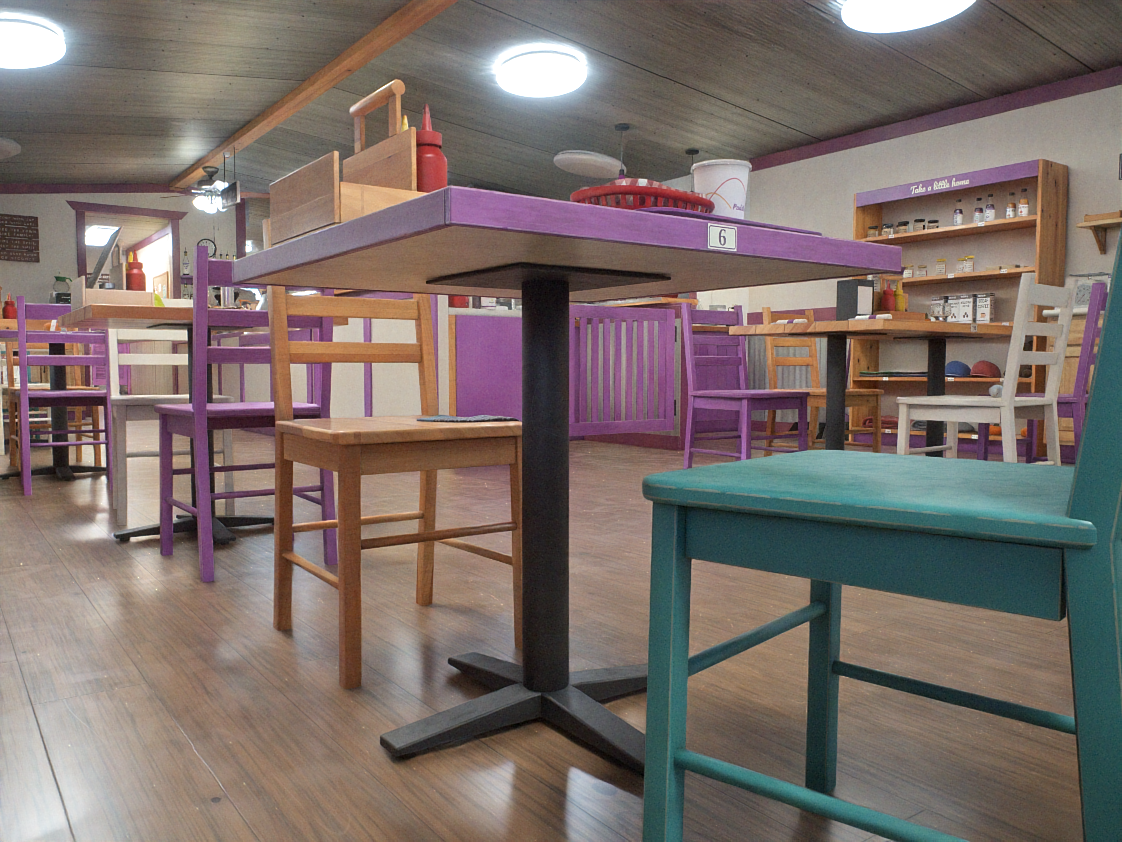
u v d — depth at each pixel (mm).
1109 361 626
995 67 5560
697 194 1240
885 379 6394
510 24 5524
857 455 1103
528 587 1400
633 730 1289
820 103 6398
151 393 12720
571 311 5463
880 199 6371
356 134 1353
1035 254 5819
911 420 6477
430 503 2070
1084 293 5402
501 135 7716
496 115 7226
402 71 6452
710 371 7707
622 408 6517
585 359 5553
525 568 1404
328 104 7292
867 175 6860
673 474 906
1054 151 5728
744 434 3915
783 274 1355
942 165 6356
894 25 4903
